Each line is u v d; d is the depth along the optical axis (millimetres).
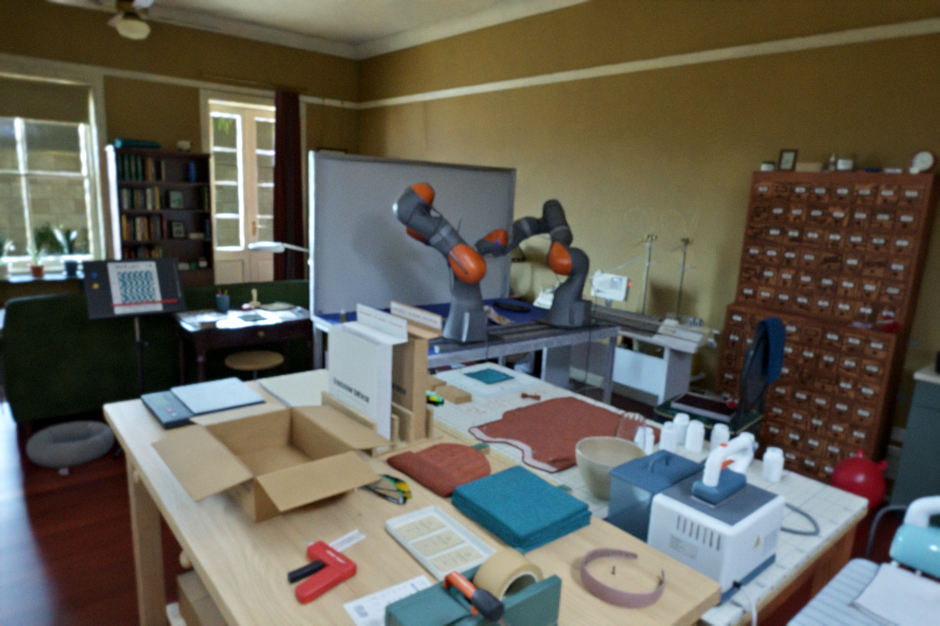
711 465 1174
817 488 1644
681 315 4383
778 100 3721
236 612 922
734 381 3834
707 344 3849
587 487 1541
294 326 3772
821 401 3439
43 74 5453
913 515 1189
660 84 4328
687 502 1190
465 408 2121
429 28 6187
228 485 1120
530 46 5244
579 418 2064
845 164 3367
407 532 1153
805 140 3625
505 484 1273
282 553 1076
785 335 3218
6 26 5228
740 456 1268
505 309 3977
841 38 3411
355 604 954
